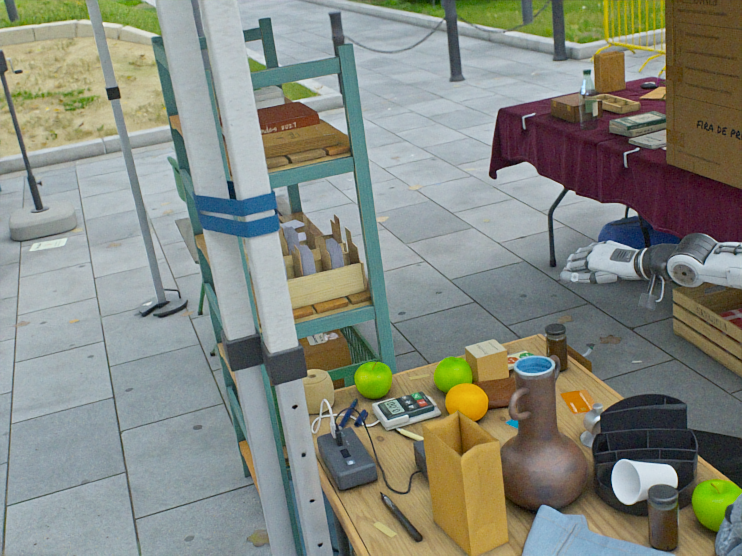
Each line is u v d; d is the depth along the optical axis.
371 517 1.607
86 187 7.000
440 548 1.508
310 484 1.550
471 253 4.731
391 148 6.899
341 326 2.171
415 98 8.447
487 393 1.909
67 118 8.544
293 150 2.069
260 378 1.553
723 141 2.923
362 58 10.953
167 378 3.872
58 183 7.229
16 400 3.867
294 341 1.453
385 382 1.952
